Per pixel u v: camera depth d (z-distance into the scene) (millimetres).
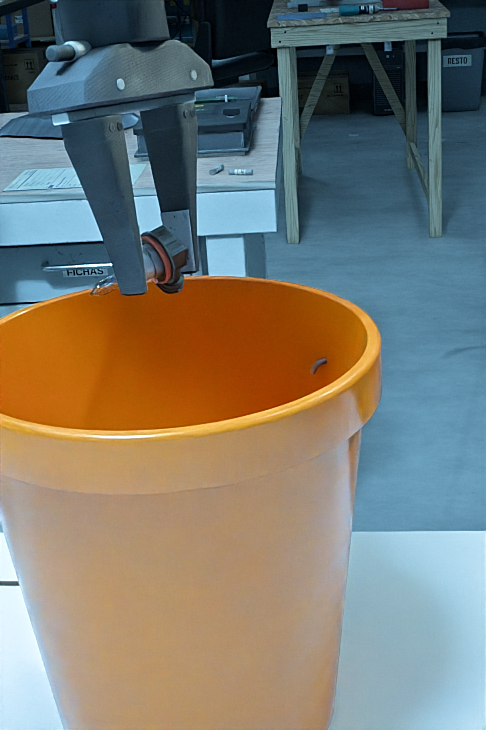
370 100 6997
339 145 5887
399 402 2999
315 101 5285
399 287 3825
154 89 630
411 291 3781
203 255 1977
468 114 6416
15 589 984
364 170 5358
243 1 5059
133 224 627
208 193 1831
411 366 3211
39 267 1961
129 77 610
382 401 3012
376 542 1016
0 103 5703
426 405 2972
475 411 2920
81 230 1862
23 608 957
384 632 895
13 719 827
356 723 800
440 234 4308
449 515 2460
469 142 5763
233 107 2102
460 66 6396
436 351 3299
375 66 5212
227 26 5034
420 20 4008
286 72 4119
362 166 5433
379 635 892
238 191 1828
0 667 885
